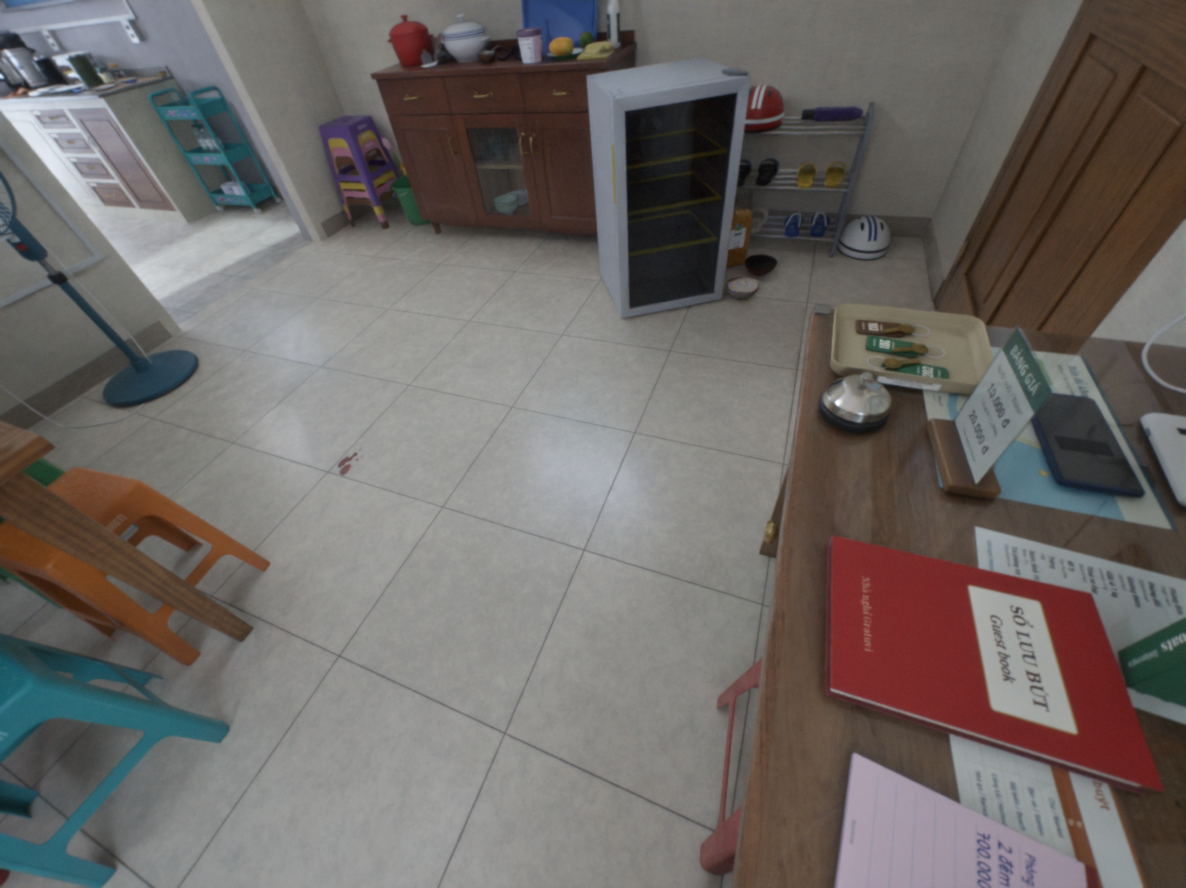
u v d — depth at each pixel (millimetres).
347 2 2689
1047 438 567
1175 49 949
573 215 2616
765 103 2089
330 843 986
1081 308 1060
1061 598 431
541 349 2110
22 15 3607
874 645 420
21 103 3498
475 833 973
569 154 2390
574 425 1760
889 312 754
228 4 2450
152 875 979
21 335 2015
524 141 2427
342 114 3165
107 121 3301
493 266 2711
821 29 2055
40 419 2117
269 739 1133
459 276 2668
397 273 2772
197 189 3767
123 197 3835
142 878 977
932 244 2237
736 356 1940
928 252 2272
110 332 2061
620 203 1825
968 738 382
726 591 1269
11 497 829
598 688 1137
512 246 2867
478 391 1952
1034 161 1443
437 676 1194
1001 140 1719
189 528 1246
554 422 1781
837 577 466
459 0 2480
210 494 1705
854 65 2095
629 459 1620
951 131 2128
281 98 2787
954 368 670
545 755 1054
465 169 2658
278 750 1115
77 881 935
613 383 1901
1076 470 533
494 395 1925
